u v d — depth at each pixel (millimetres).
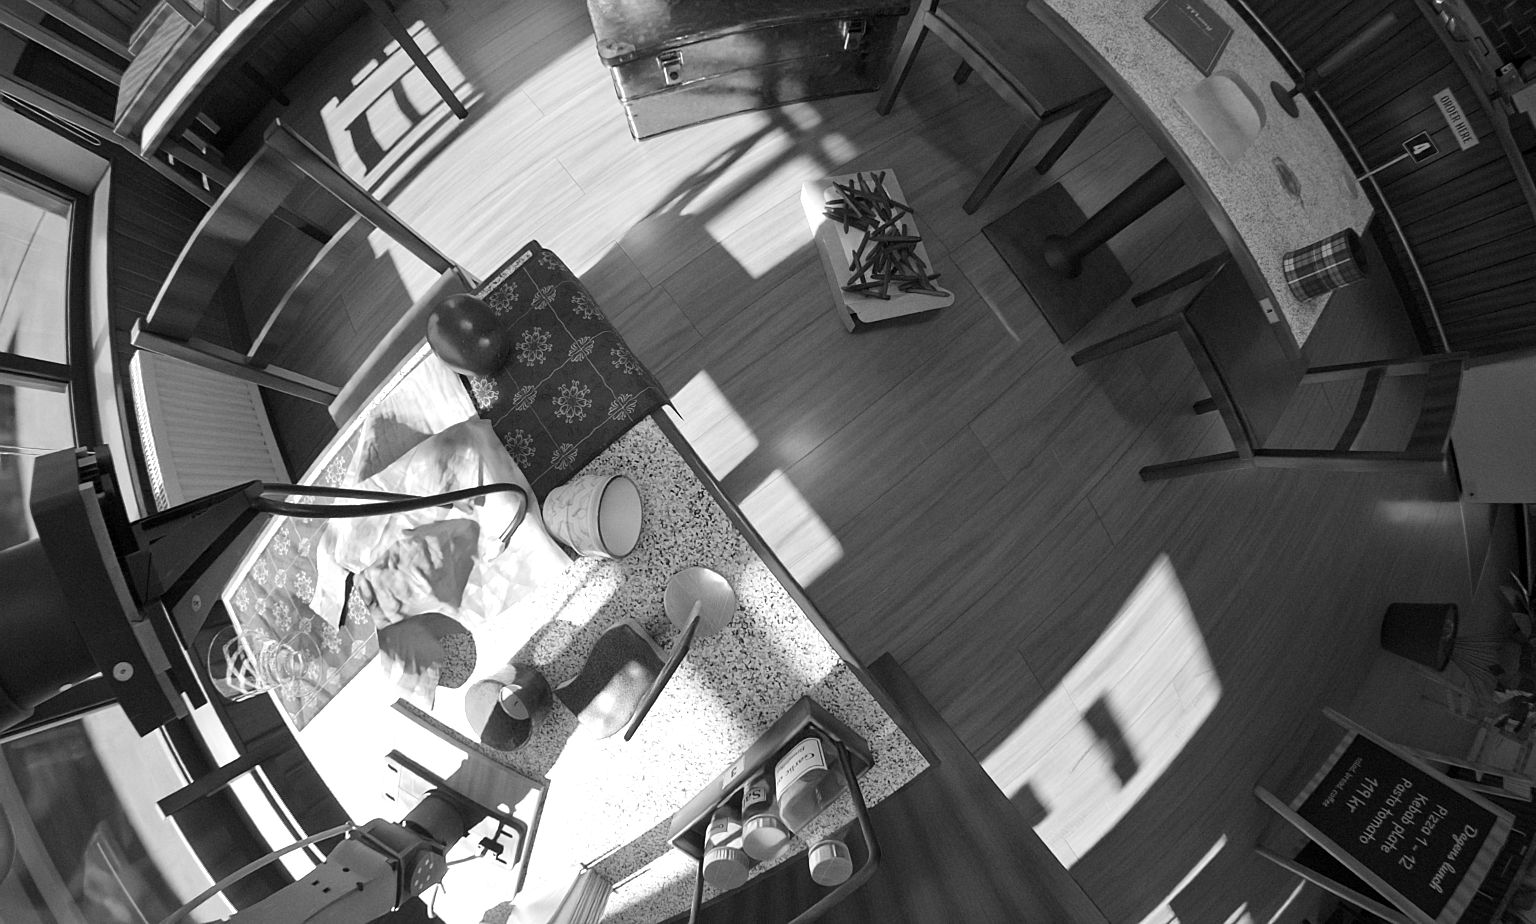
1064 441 1180
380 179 1229
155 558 92
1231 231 458
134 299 716
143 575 87
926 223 1210
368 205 529
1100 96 789
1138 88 464
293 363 1199
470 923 409
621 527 424
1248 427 728
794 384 1188
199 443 765
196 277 376
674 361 1191
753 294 1199
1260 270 451
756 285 1200
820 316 1196
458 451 399
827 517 1172
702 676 428
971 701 1146
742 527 436
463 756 411
